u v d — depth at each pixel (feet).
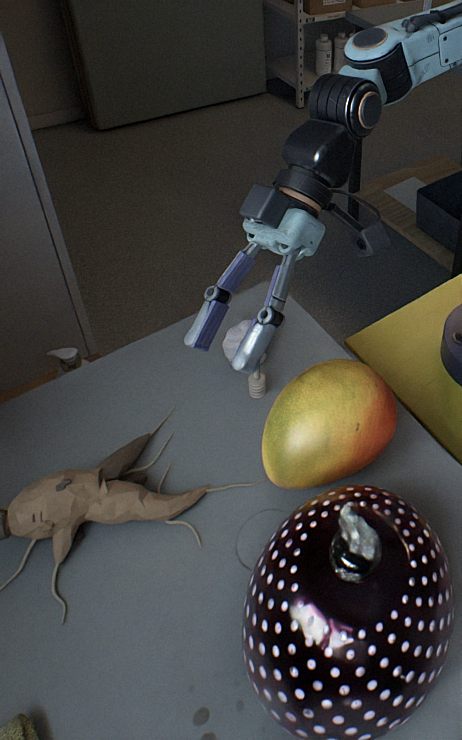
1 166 3.473
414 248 7.802
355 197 1.597
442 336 2.975
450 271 6.806
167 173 8.517
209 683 1.536
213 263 7.065
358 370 2.010
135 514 1.795
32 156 3.575
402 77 1.625
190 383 2.288
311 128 1.476
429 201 6.911
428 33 1.620
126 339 5.966
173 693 1.510
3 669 1.506
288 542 1.554
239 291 6.733
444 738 1.506
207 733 1.455
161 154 8.916
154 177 8.392
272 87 11.399
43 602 1.636
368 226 1.616
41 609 1.622
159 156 8.863
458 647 1.675
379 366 2.884
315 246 1.422
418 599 1.485
